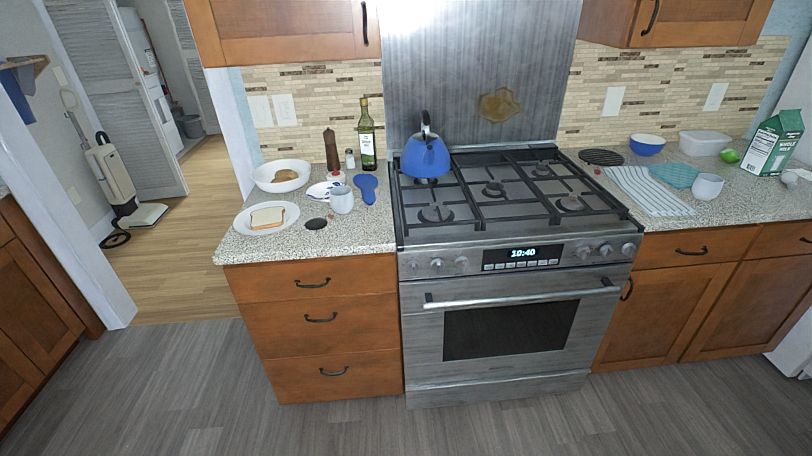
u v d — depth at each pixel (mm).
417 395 1424
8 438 1462
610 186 1282
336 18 985
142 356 1812
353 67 1346
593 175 1361
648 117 1556
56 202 1598
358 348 1301
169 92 4562
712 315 1383
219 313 2053
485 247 1043
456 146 1565
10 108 1409
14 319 1473
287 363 1315
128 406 1583
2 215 1460
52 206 1577
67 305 1738
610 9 1142
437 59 1359
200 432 1481
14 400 1441
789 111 1220
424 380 1372
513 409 1527
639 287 1265
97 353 1832
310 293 1134
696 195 1180
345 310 1189
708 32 1076
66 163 2470
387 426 1485
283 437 1458
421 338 1233
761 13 1056
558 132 1560
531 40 1349
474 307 1170
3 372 1415
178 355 1813
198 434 1474
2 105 1376
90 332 1871
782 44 1426
